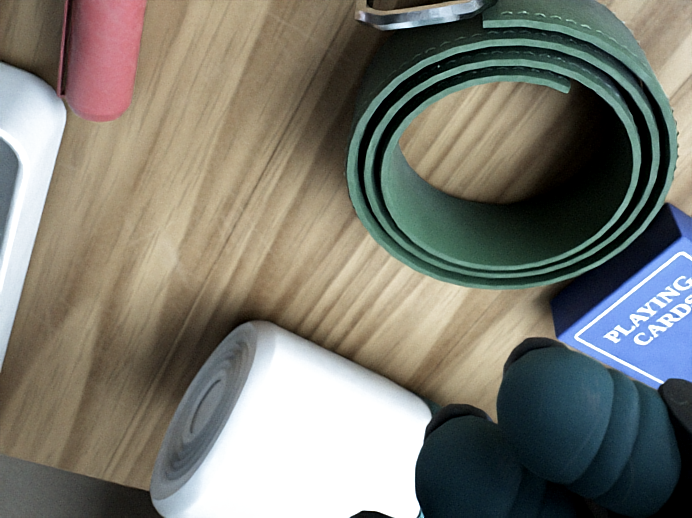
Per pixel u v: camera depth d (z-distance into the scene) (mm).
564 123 223
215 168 229
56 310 266
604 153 221
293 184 234
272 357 235
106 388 294
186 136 222
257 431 220
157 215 240
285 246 250
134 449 320
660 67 212
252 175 231
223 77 210
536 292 267
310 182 234
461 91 215
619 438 68
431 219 218
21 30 199
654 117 187
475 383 298
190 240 247
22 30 199
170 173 230
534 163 231
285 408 228
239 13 198
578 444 67
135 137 221
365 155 189
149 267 254
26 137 184
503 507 75
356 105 200
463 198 239
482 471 76
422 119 220
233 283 260
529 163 231
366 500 236
